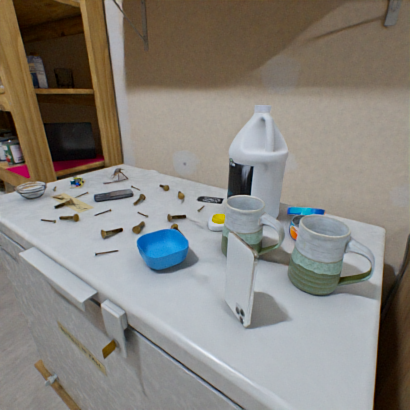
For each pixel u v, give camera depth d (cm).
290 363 34.2
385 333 78.9
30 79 95.8
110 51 119.2
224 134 99.6
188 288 47.0
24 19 126.3
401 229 76.3
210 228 66.3
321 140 80.5
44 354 105.7
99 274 50.3
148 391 52.2
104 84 120.4
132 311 43.0
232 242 37.7
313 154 83.3
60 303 66.7
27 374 121.4
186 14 91.7
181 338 37.7
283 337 37.8
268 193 65.1
